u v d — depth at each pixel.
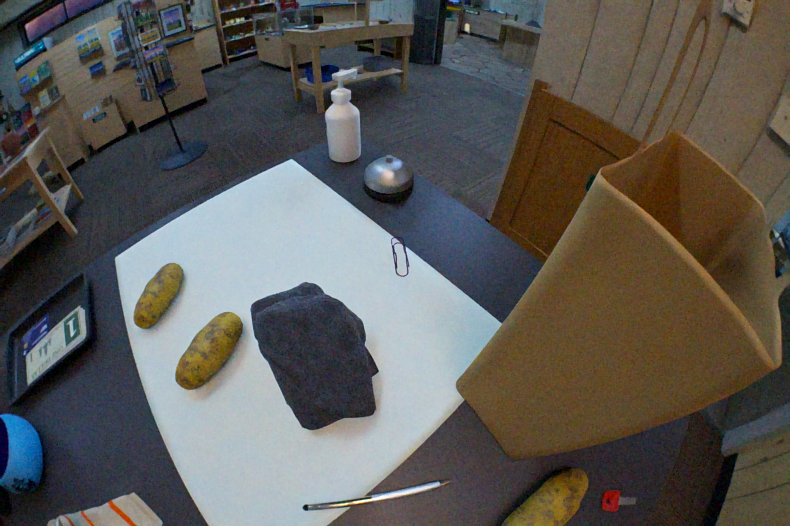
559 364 0.140
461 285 0.362
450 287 0.359
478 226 0.431
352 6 4.470
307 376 0.232
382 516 0.200
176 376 0.246
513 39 4.619
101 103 2.166
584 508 0.188
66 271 1.322
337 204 0.454
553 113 0.890
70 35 2.207
